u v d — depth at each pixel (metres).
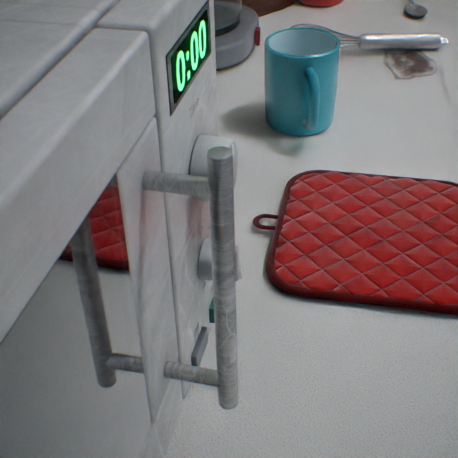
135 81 0.315
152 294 0.379
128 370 0.359
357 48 0.992
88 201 0.280
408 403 0.499
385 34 0.959
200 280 0.484
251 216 0.681
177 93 0.375
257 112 0.849
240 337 0.554
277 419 0.491
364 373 0.522
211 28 0.431
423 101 0.861
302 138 0.797
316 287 0.581
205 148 0.419
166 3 0.352
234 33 0.950
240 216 0.681
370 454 0.466
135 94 0.317
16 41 0.312
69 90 0.277
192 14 0.388
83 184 0.273
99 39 0.317
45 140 0.246
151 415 0.409
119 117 0.301
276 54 0.749
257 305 0.582
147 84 0.331
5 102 0.269
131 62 0.307
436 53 0.972
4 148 0.242
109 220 0.326
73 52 0.306
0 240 0.218
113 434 0.348
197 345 0.492
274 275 0.597
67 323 0.295
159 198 0.371
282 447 0.472
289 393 0.508
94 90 0.277
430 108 0.846
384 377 0.518
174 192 0.339
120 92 0.299
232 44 0.923
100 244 0.320
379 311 0.573
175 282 0.424
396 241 0.626
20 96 0.278
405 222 0.648
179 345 0.455
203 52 0.416
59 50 0.307
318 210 0.666
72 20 0.331
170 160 0.381
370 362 0.530
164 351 0.417
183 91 0.386
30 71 0.288
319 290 0.580
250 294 0.593
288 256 0.613
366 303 0.573
